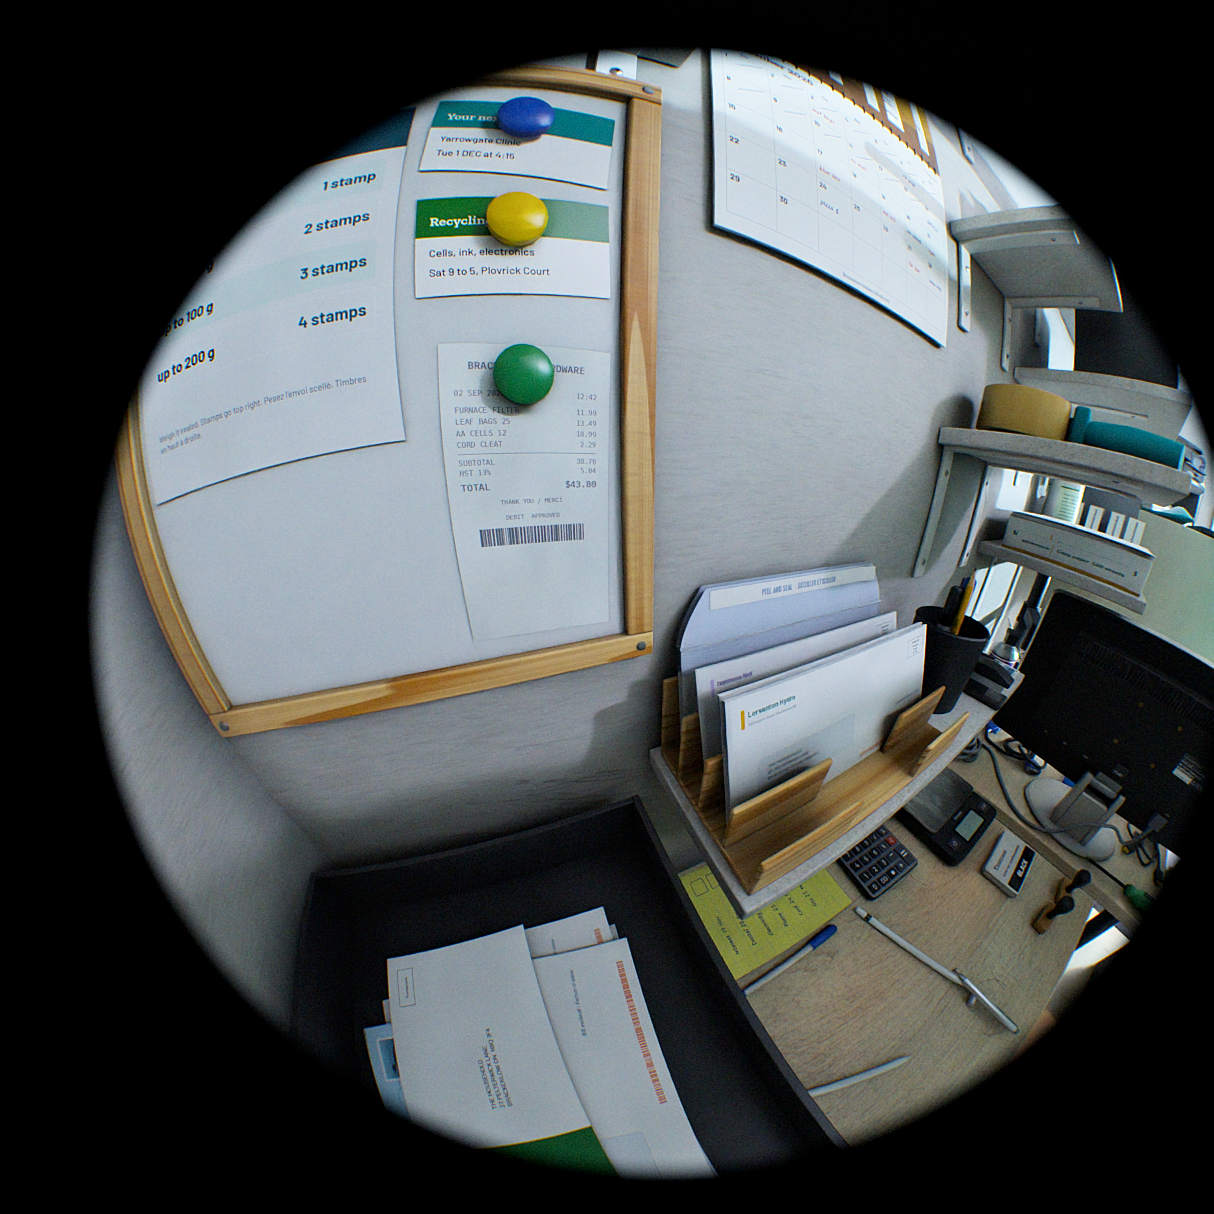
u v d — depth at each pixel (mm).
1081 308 185
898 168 136
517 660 186
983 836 387
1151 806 214
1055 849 326
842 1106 132
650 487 177
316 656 139
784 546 255
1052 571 342
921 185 149
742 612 247
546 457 154
